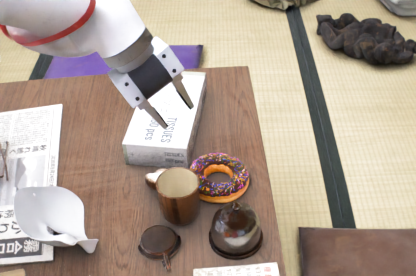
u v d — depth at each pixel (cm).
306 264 115.8
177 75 80.6
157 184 83.6
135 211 89.8
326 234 119.8
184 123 98.7
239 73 118.8
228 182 89.9
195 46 182.9
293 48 187.3
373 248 114.8
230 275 78.2
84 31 72.4
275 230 85.8
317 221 129.1
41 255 82.2
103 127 106.4
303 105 163.0
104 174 96.6
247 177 91.4
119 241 85.1
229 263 81.3
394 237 117.1
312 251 116.8
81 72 170.5
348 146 148.7
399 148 147.3
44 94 115.6
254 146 100.9
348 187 137.0
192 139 99.2
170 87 107.1
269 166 143.9
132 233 86.3
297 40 191.3
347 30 185.4
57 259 82.4
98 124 107.2
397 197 133.5
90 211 90.0
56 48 71.5
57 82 118.9
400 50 180.0
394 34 184.1
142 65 76.1
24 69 183.8
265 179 94.5
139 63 76.1
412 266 110.3
